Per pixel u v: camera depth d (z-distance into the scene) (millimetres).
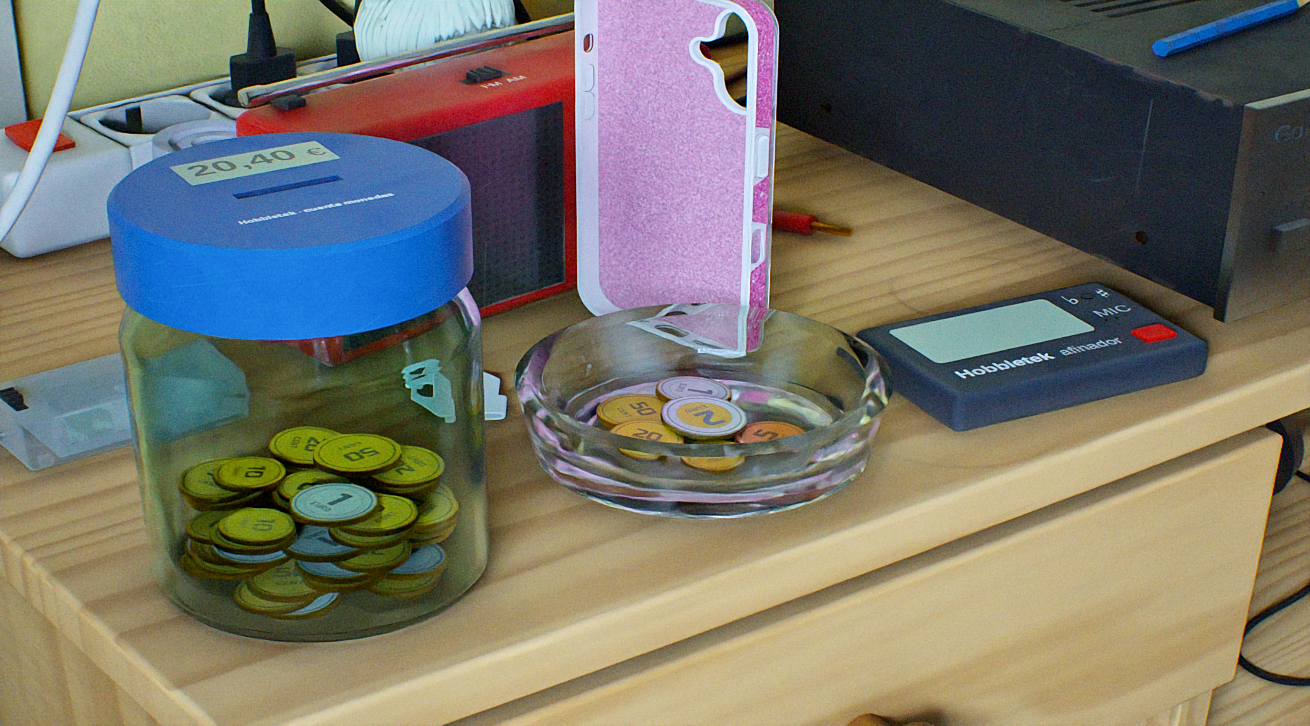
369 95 792
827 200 938
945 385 756
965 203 936
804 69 962
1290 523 1093
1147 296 855
